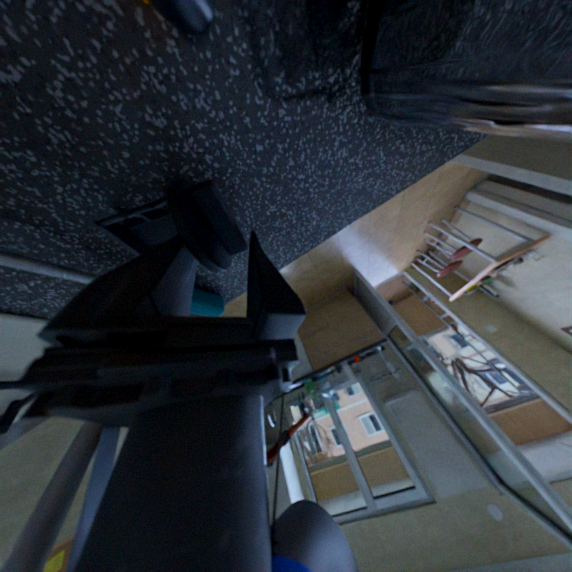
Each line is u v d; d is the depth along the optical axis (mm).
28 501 1018
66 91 74
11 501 978
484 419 1110
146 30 69
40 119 77
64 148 85
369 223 1495
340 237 1505
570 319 1450
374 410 2064
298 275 1745
